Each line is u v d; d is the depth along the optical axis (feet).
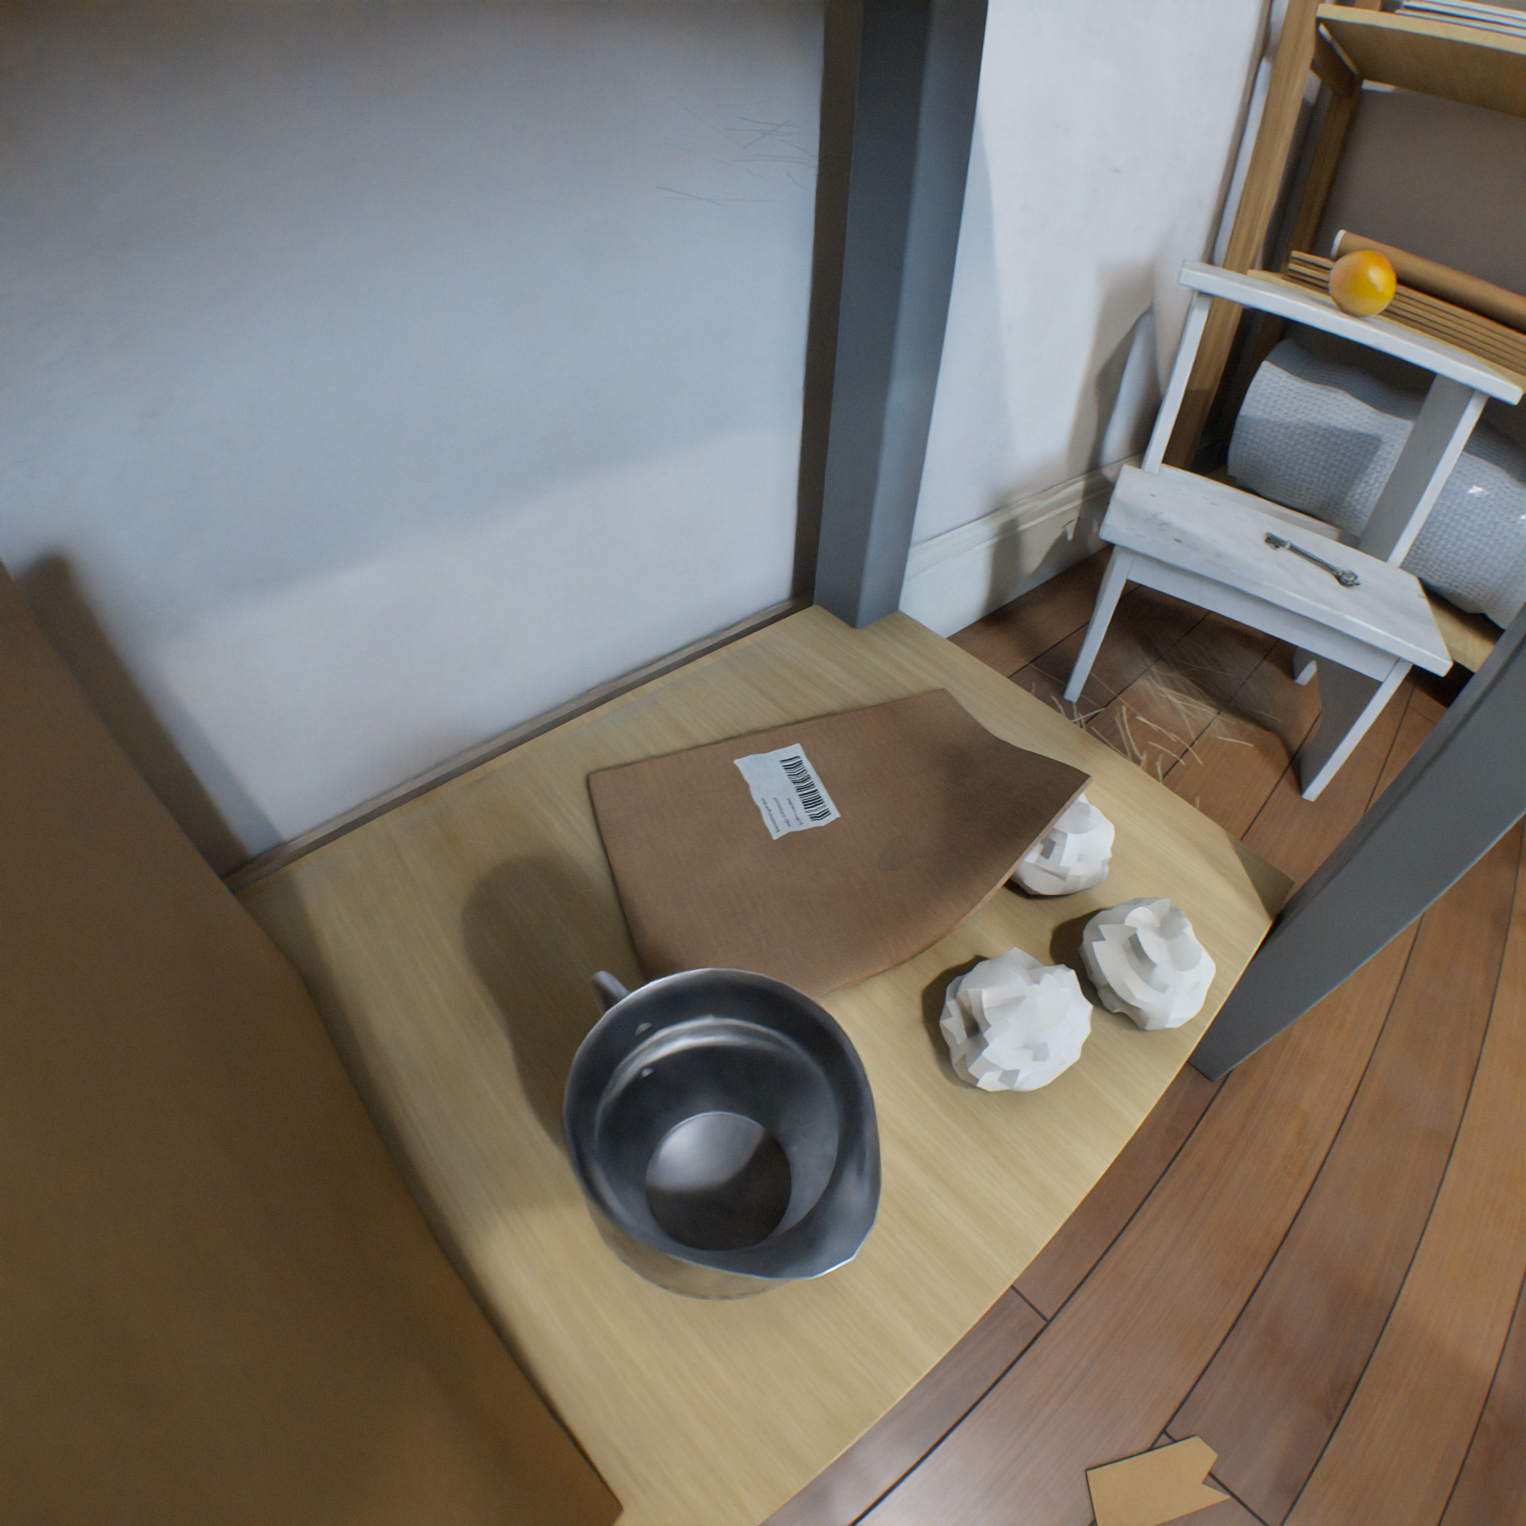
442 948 1.362
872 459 1.778
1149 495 2.466
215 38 0.676
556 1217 1.019
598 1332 0.896
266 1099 0.684
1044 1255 1.428
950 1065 1.219
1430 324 2.199
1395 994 1.850
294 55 0.759
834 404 1.786
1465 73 1.774
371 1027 1.231
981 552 2.919
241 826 1.496
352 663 1.484
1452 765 0.962
